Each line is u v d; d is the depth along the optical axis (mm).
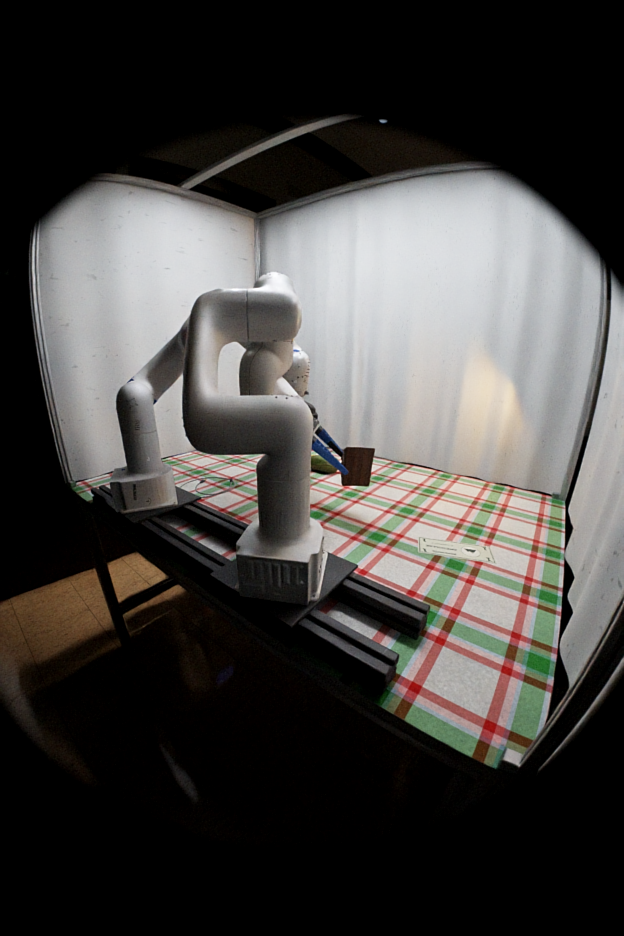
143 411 695
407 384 1141
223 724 1010
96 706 1028
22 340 1273
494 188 779
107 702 1048
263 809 773
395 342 1131
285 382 727
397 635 469
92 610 1474
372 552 673
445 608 519
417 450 1205
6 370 1262
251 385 637
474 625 482
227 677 1182
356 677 396
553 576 585
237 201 1971
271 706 1077
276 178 2104
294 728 1005
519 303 854
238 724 1012
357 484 764
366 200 1024
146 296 1070
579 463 1213
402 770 870
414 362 1105
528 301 839
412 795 798
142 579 1711
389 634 471
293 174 2203
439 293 993
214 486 1005
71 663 1185
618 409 497
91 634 1336
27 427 1388
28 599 1504
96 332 977
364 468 738
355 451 716
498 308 900
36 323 810
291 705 1082
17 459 1390
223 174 1801
